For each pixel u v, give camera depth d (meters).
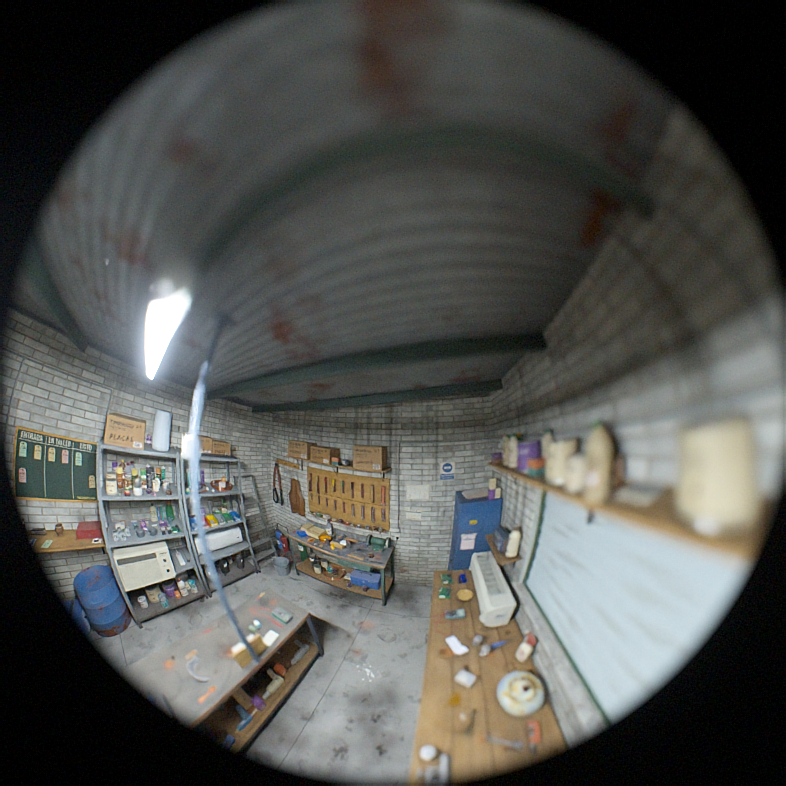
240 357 0.901
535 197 0.189
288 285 0.490
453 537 1.529
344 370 1.029
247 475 1.899
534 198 0.193
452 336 0.941
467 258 0.451
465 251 0.433
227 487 1.280
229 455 1.498
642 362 0.176
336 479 2.232
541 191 0.163
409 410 2.343
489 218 0.296
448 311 0.736
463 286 0.586
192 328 0.478
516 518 0.988
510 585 0.610
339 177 0.197
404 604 1.079
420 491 1.999
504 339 0.883
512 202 0.226
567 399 0.639
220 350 0.763
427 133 0.080
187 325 0.449
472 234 0.367
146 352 0.398
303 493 2.266
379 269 0.502
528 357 1.080
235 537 1.071
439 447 2.126
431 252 0.449
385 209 0.296
